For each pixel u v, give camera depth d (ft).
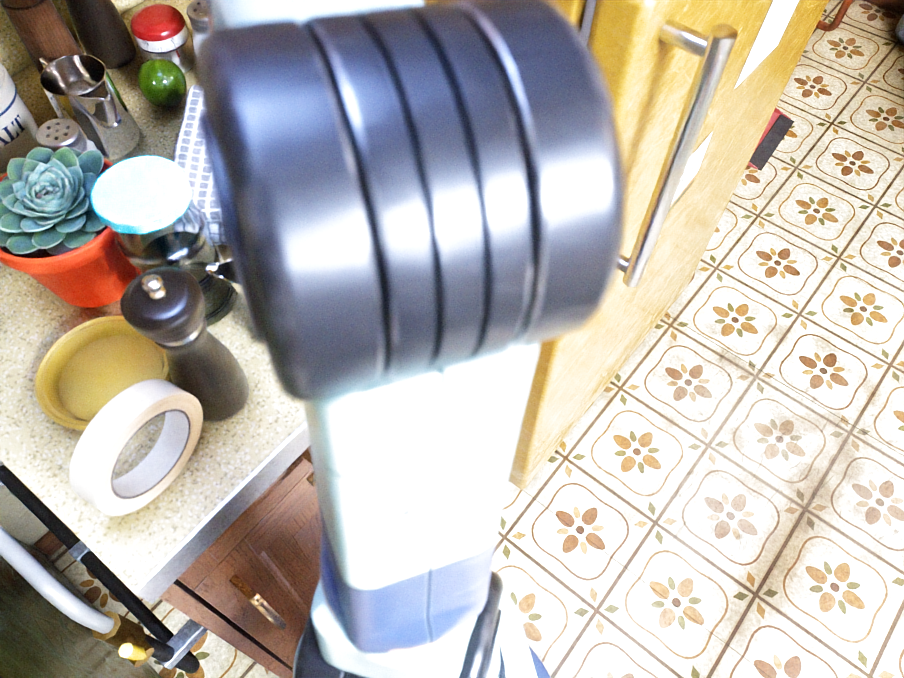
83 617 2.532
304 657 1.485
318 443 0.822
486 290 0.593
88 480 1.780
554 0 2.069
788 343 5.856
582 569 4.916
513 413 0.832
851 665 4.644
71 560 4.919
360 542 0.943
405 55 0.553
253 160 0.503
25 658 2.703
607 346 4.438
